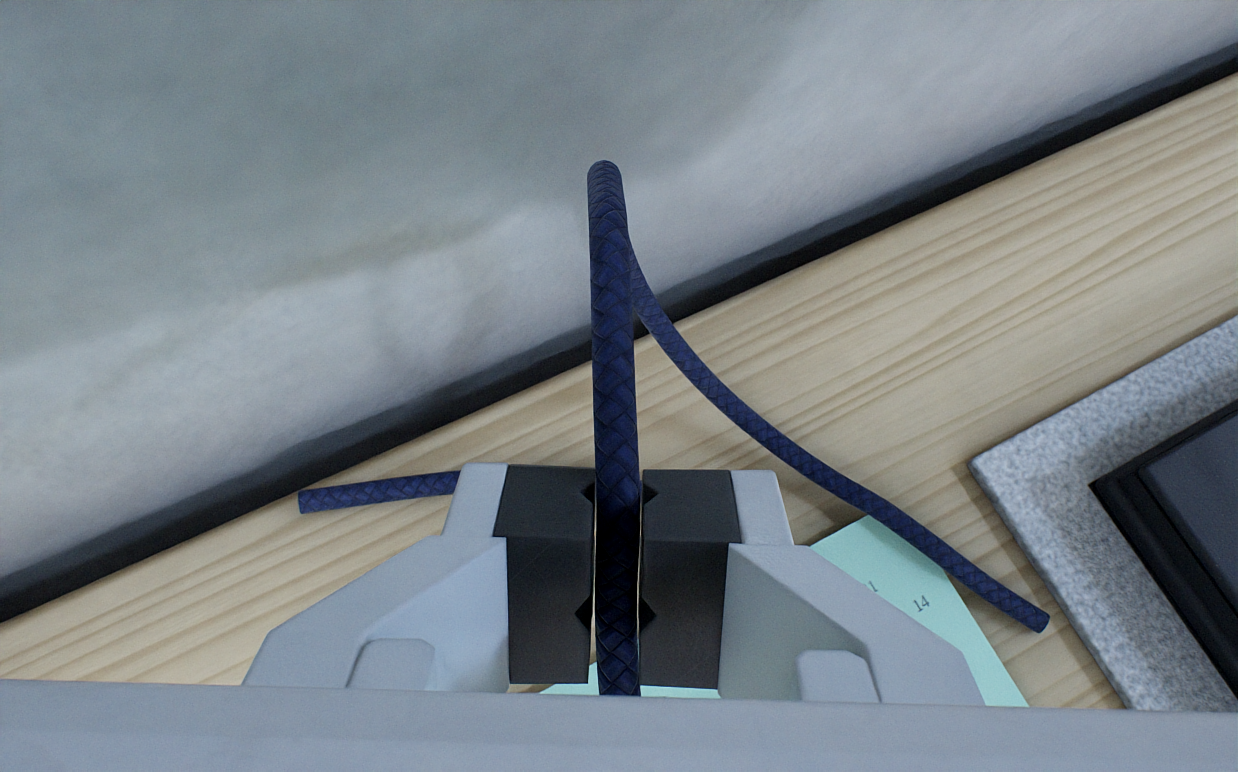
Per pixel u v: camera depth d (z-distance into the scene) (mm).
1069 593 220
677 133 183
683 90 171
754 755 61
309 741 61
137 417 176
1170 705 213
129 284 143
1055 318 251
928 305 248
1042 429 234
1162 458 217
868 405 236
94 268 136
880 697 77
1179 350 247
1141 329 253
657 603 102
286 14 114
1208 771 61
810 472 220
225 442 202
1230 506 215
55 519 195
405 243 170
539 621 103
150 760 60
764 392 234
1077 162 271
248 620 201
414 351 209
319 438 224
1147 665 215
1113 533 226
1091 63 259
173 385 173
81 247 131
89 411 167
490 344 225
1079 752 62
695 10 153
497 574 98
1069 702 214
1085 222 264
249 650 199
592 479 109
